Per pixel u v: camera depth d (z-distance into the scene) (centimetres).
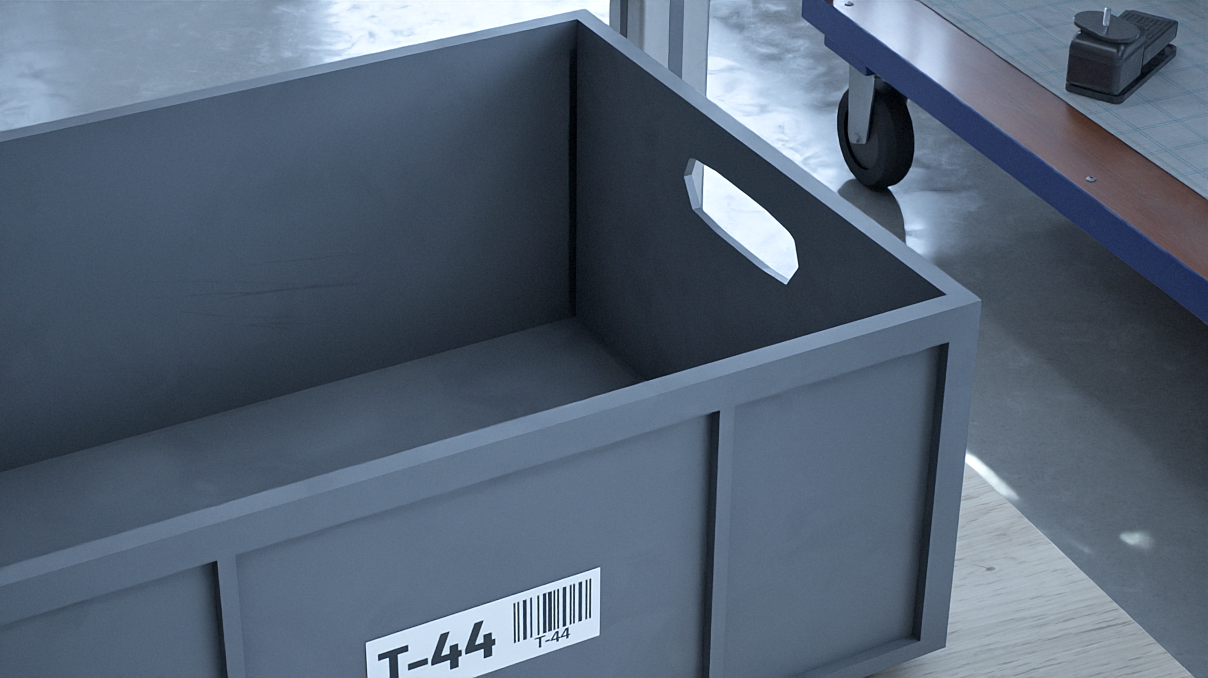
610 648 87.4
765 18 306.5
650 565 86.5
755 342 101.8
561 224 114.1
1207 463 221.1
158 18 304.5
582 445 81.5
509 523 82.2
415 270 111.1
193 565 75.8
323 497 77.1
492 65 108.0
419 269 111.2
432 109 107.5
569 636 86.0
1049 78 244.2
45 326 102.9
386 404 110.2
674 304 107.6
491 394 111.0
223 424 108.6
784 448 87.1
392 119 106.7
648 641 88.2
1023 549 103.7
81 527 101.7
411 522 80.0
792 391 85.9
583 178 112.6
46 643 75.0
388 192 108.4
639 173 107.4
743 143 98.6
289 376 110.4
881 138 260.3
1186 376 233.9
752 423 85.7
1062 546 209.8
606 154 109.9
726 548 87.3
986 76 244.7
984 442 223.7
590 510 83.8
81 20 303.7
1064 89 242.0
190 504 103.3
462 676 84.4
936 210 262.7
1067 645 98.0
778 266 251.7
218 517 75.7
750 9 308.9
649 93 104.7
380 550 79.9
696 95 102.4
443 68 106.8
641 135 106.4
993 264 252.5
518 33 107.9
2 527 101.7
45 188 99.9
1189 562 208.0
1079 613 99.9
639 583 86.6
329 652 80.9
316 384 111.4
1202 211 220.3
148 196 102.5
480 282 113.3
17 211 99.8
